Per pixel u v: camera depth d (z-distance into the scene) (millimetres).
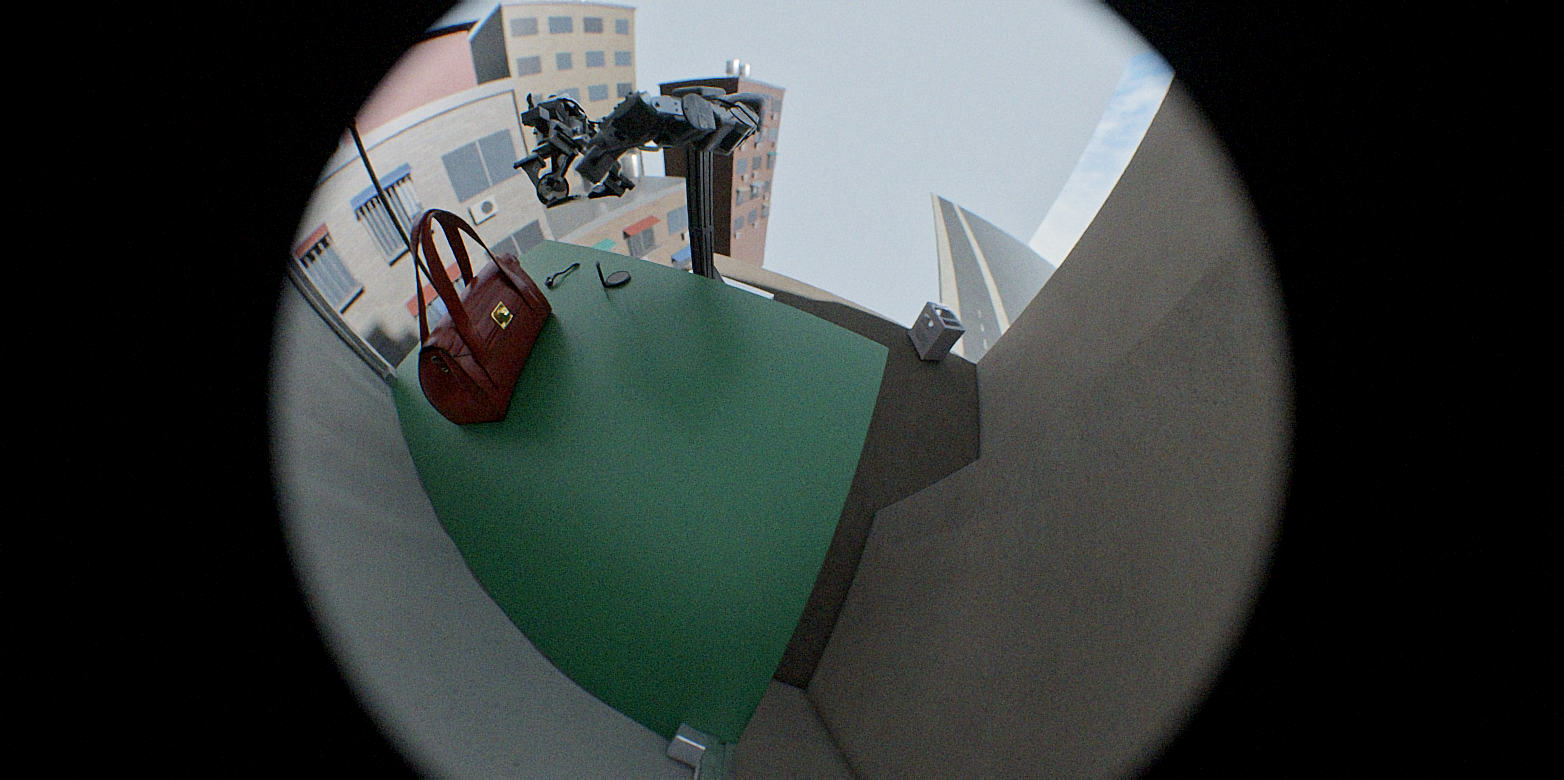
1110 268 621
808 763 294
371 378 241
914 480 1267
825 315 1845
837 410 491
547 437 380
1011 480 446
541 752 72
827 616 900
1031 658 196
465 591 186
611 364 479
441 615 117
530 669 166
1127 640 90
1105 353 644
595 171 241
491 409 345
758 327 579
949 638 371
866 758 287
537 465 351
